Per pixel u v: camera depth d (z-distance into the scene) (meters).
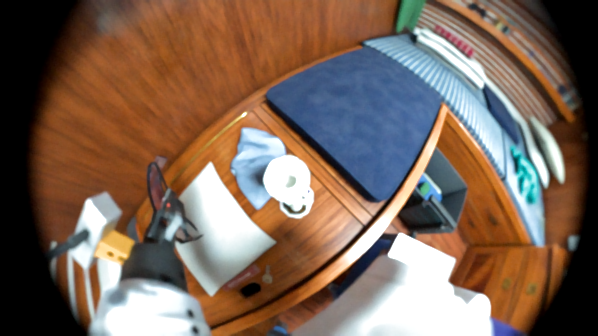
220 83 0.381
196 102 0.358
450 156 0.584
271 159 0.372
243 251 0.299
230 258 0.289
